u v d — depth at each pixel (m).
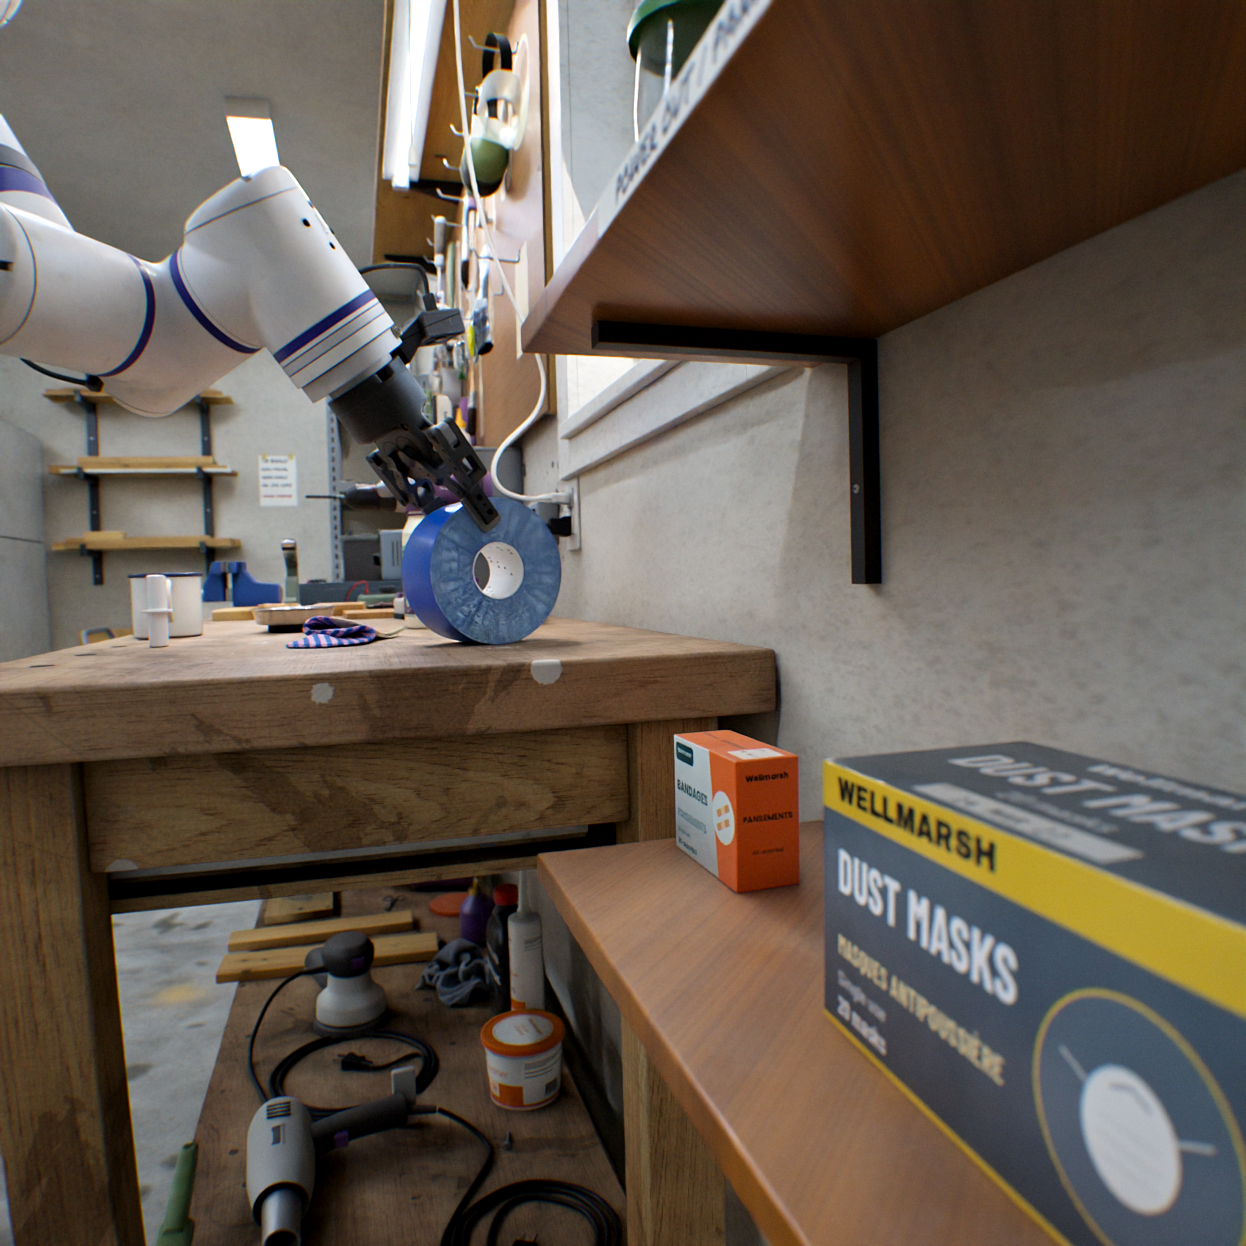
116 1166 0.601
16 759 0.529
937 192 0.325
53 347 0.602
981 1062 0.247
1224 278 0.315
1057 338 0.397
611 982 0.400
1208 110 0.262
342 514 4.248
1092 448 0.381
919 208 0.340
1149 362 0.349
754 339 0.513
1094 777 0.293
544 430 1.485
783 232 0.364
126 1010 1.933
